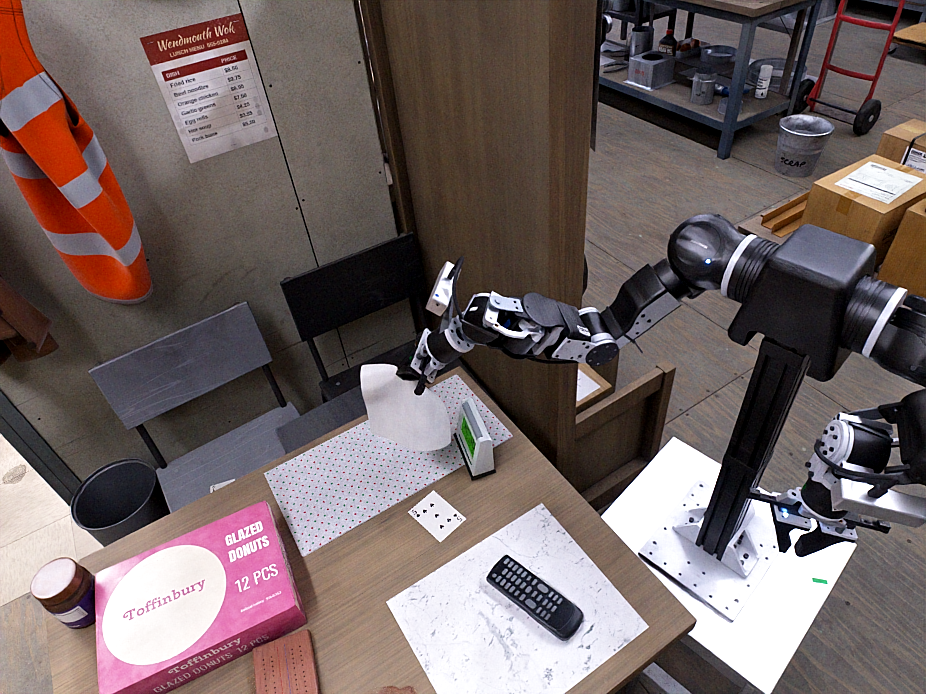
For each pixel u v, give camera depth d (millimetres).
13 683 1671
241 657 951
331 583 1030
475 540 1067
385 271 1748
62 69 1181
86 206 1165
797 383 934
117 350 1559
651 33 4101
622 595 972
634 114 4083
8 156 1106
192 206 1466
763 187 3259
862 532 1786
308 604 1006
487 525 1086
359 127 1589
